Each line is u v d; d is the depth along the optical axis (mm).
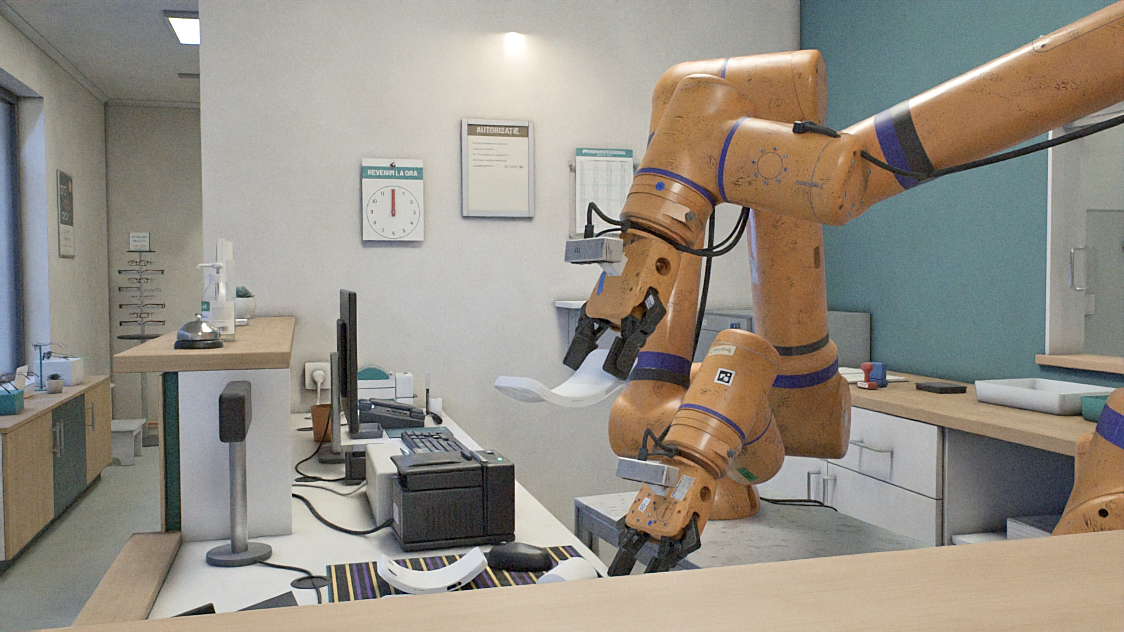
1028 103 1014
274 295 3109
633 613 222
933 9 2820
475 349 3291
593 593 236
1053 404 2067
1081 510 837
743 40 3513
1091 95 992
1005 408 2178
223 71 3042
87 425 5161
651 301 1028
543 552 1447
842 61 3296
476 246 3279
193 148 7689
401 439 2623
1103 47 970
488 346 3303
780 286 1648
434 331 3252
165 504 1607
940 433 2141
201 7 3018
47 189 5780
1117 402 860
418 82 3206
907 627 212
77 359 5300
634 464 1232
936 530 2147
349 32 3141
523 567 1435
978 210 2646
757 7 3523
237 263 3075
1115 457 845
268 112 3083
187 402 1604
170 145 7642
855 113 3224
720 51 3491
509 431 3334
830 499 2573
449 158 3243
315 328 3147
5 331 5724
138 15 5115
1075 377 2322
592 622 216
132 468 6054
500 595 235
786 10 3555
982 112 1037
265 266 3098
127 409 7631
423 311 3239
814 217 1026
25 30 5332
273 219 3099
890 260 3045
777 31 3548
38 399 4642
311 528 1696
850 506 2479
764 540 1658
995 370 2590
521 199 3300
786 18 3556
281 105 3093
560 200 3352
